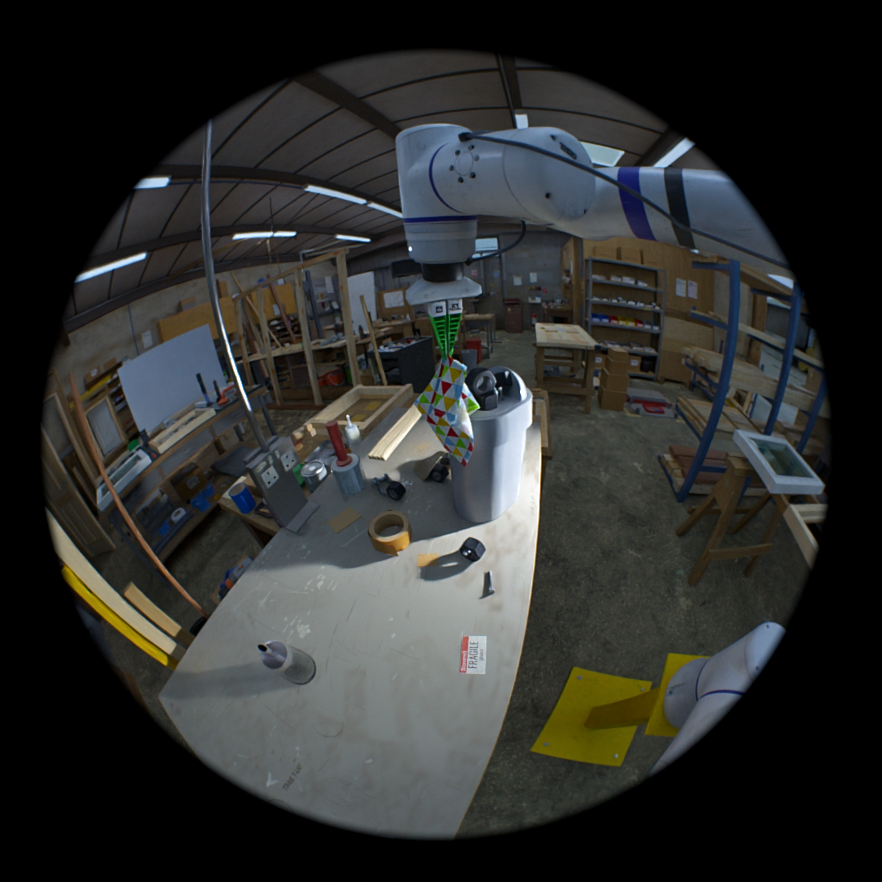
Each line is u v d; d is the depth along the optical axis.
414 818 0.106
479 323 4.666
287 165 1.721
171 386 2.188
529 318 7.294
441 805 0.131
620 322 3.267
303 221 3.867
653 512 1.505
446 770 0.197
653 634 0.839
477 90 0.841
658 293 2.981
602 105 0.620
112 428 1.723
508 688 0.324
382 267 7.575
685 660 0.311
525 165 0.114
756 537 0.934
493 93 0.862
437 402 0.469
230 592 0.501
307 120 0.992
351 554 0.614
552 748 0.520
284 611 0.475
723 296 2.158
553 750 0.509
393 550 0.591
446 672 0.366
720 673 0.149
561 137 0.091
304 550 0.629
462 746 0.239
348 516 0.724
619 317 3.405
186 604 1.133
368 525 0.693
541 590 1.247
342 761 0.202
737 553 0.769
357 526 0.693
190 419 1.725
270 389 4.378
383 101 0.991
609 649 0.871
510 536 0.614
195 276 3.367
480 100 1.007
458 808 0.124
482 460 0.553
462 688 0.337
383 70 0.534
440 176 0.179
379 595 0.515
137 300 2.240
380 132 1.616
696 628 0.733
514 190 0.141
